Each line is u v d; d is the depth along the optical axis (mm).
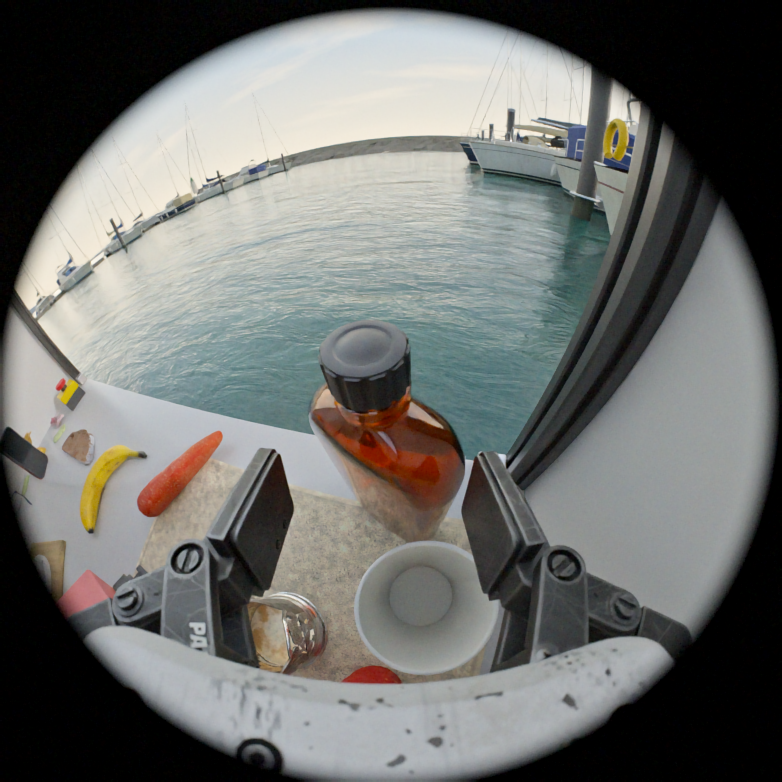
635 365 104
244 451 314
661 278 70
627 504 95
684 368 68
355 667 161
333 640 178
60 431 362
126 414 378
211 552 52
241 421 345
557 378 154
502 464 77
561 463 184
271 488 75
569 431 161
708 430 53
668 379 78
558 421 155
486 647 165
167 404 381
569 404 140
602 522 112
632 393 106
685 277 60
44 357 355
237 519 56
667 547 60
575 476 157
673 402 74
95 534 227
